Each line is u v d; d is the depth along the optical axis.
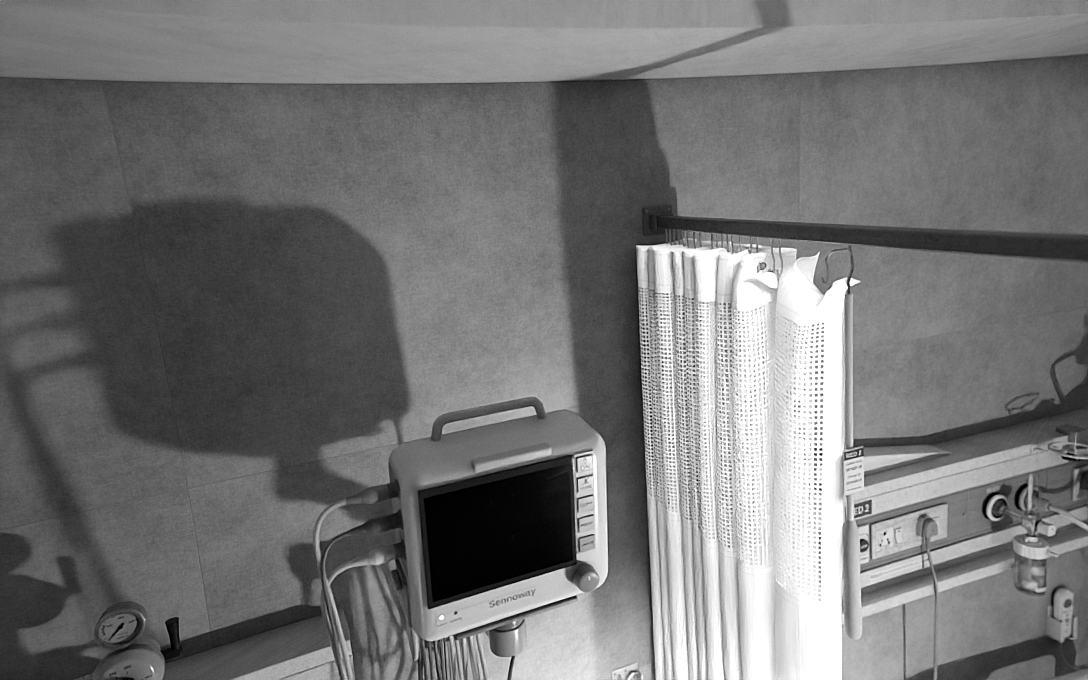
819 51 1.194
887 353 1.722
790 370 1.052
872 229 0.920
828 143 1.553
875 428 1.748
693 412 1.281
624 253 1.409
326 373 1.228
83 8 0.653
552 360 1.387
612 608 1.539
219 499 1.199
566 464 0.929
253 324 1.172
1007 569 1.850
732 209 1.488
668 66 1.210
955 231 0.833
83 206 1.065
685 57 1.120
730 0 0.889
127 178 1.078
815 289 1.069
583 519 0.960
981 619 2.002
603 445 0.959
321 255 1.193
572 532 0.960
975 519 1.840
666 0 0.857
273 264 1.168
